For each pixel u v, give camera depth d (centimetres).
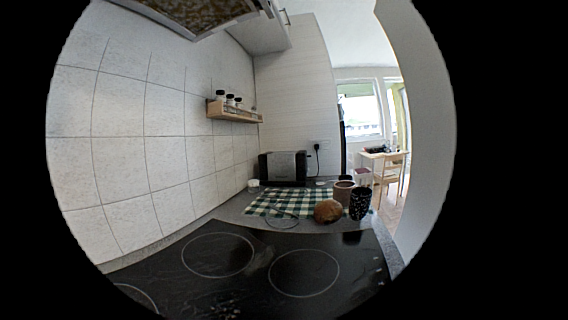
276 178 77.2
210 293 13.5
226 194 62.7
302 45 90.5
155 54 33.7
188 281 15.7
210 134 57.2
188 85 47.3
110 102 22.4
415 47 15.0
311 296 11.1
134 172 27.3
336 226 31.8
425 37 9.1
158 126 35.8
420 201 16.3
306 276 16.7
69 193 9.5
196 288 14.2
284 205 53.0
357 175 188.6
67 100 11.1
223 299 12.4
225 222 42.2
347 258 17.8
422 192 16.5
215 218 45.5
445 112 9.3
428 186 14.3
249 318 8.0
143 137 31.1
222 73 68.8
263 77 102.9
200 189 48.5
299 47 91.5
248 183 71.9
